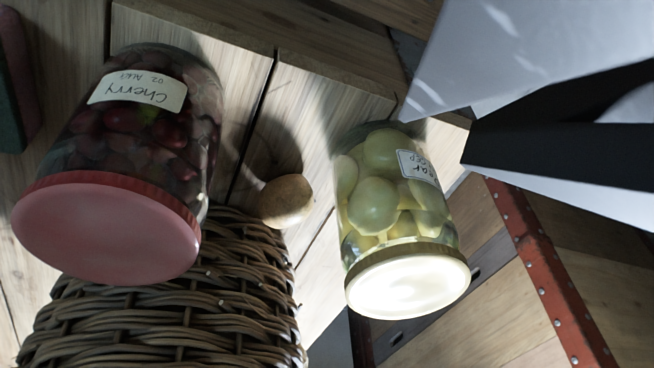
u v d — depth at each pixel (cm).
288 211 31.8
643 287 135.2
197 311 28.1
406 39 42.0
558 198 5.9
